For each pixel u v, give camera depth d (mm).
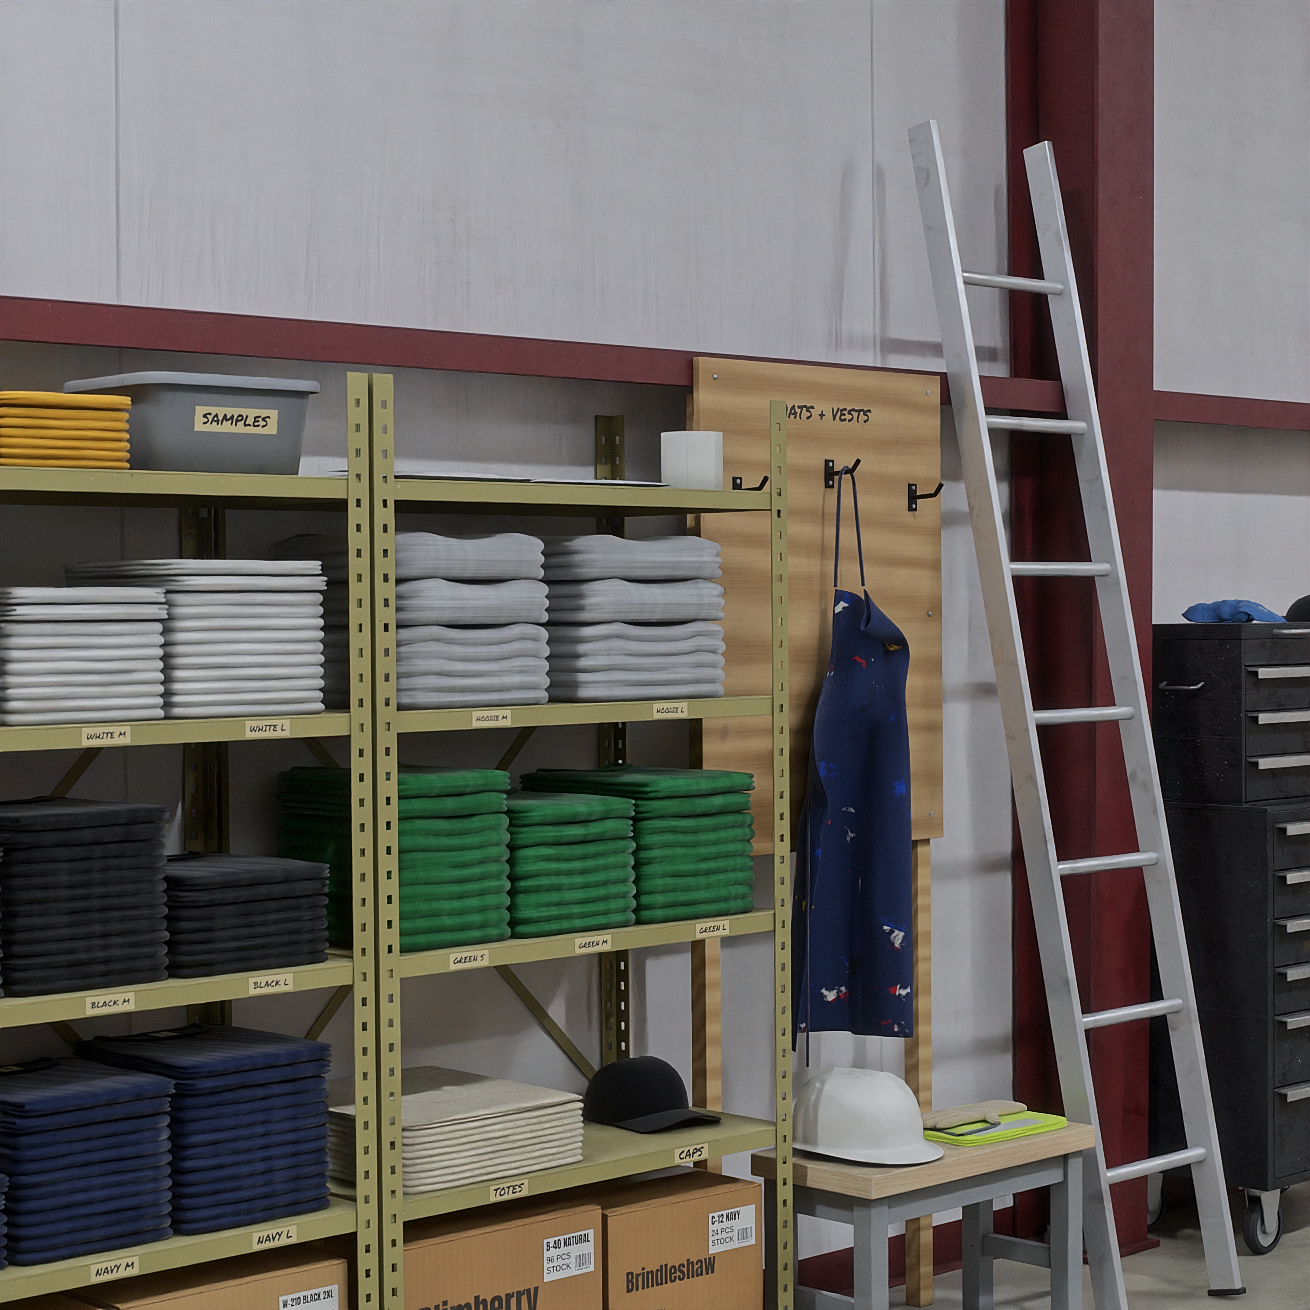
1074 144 5863
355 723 4093
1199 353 6390
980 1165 4892
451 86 4811
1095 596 5726
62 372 4267
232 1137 3980
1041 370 5941
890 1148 4789
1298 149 6681
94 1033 4313
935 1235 5738
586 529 5041
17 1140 3751
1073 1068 5240
